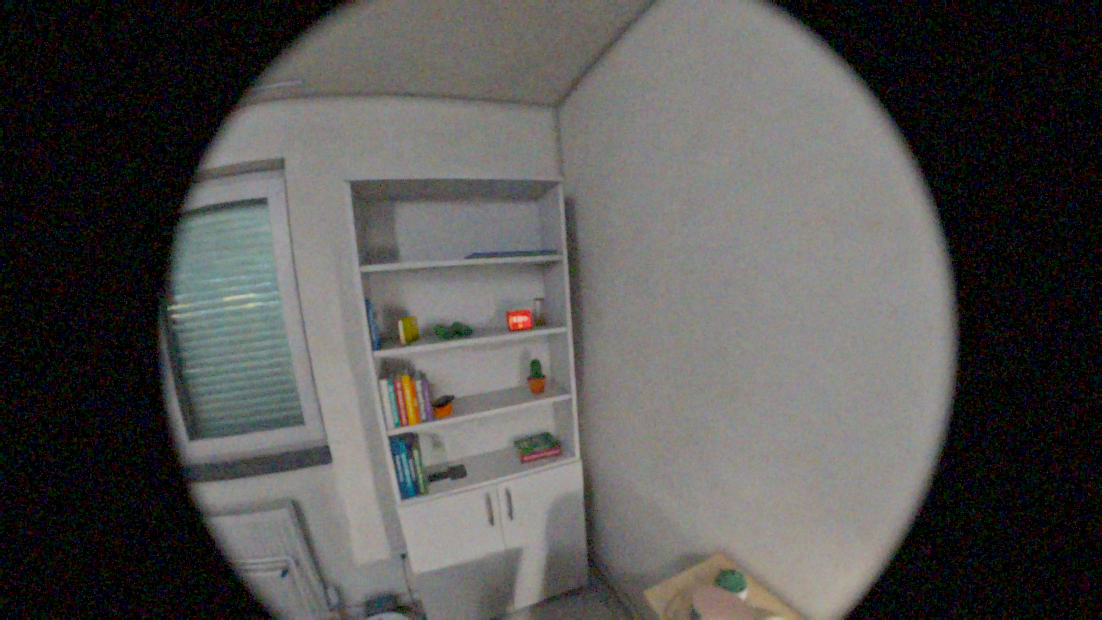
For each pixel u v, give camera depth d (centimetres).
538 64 123.5
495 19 95.6
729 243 84.1
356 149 132.5
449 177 119.9
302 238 129.9
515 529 150.0
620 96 114.8
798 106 61.3
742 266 81.5
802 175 64.0
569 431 162.5
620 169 122.1
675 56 88.3
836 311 62.2
